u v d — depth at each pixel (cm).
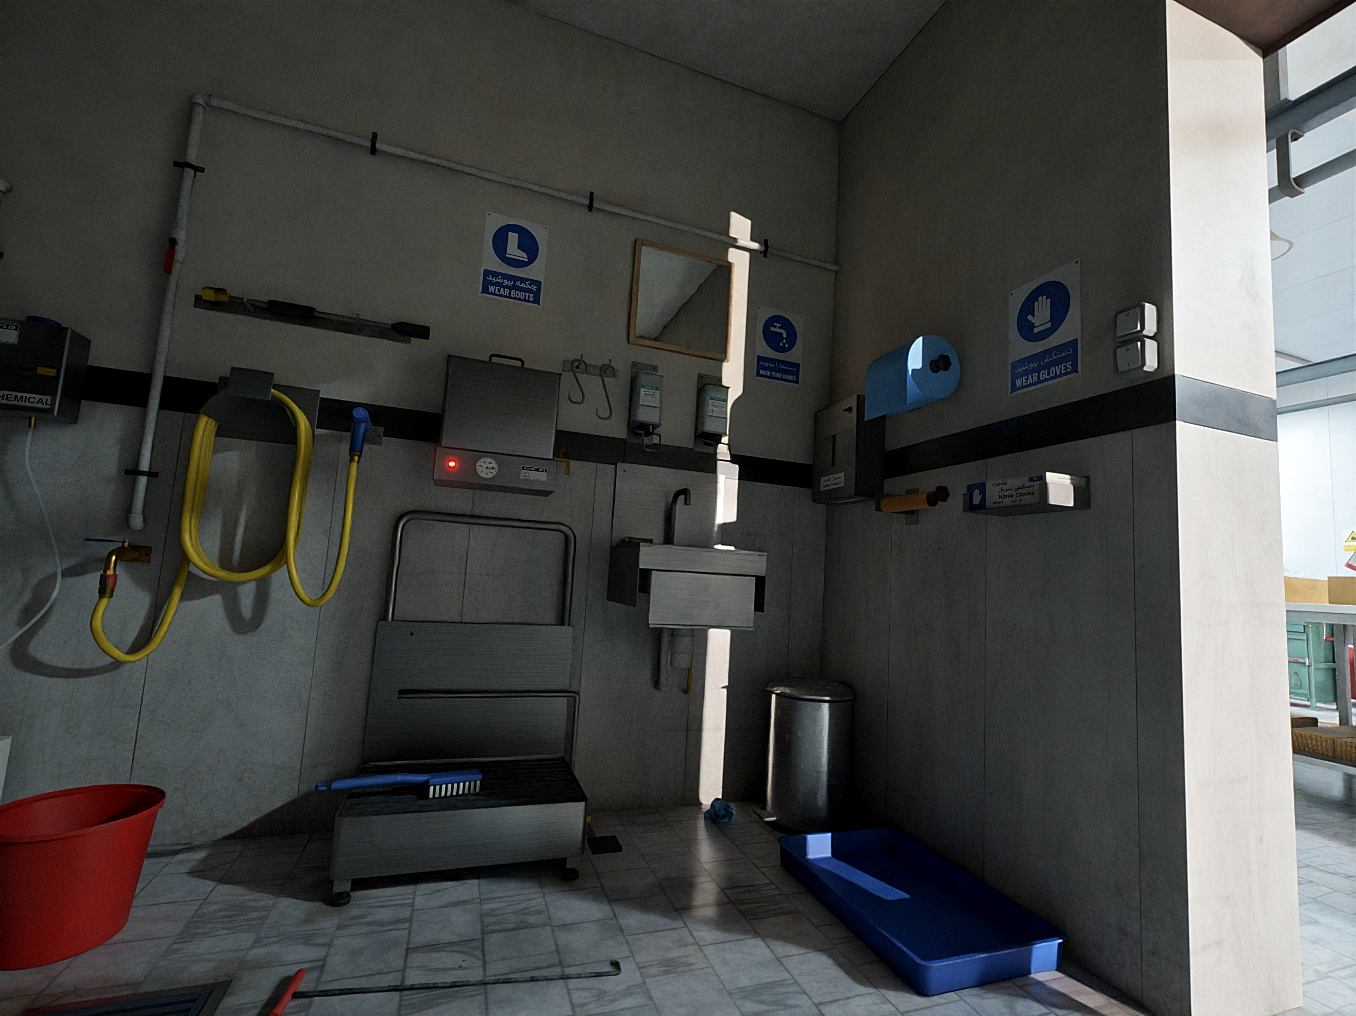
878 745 205.3
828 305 255.8
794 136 256.5
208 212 181.7
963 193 191.9
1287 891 128.0
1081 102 155.7
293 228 189.2
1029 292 164.7
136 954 121.2
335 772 181.6
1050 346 157.1
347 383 191.0
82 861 118.8
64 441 165.9
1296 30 143.4
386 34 203.2
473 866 151.6
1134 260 139.2
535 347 212.1
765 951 134.4
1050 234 160.7
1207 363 132.6
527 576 205.0
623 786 210.7
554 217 218.1
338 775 181.8
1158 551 128.5
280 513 182.0
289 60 192.5
